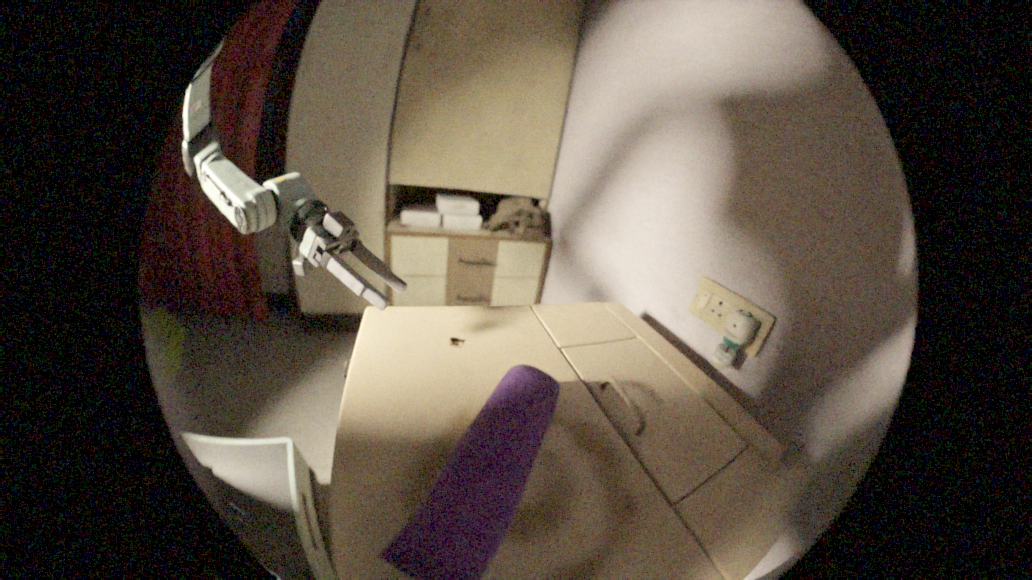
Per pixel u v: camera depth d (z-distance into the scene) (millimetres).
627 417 295
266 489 259
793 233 332
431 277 1042
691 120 517
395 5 625
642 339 469
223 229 731
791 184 324
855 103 133
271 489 267
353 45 651
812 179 282
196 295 736
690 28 442
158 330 409
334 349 993
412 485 180
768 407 352
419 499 170
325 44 599
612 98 780
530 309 505
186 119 111
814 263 296
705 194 509
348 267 308
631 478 216
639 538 156
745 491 184
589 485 208
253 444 329
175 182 465
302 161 773
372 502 154
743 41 324
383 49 705
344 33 609
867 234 190
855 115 148
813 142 263
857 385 187
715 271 494
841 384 221
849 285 230
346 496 150
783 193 343
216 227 722
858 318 209
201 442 213
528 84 948
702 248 524
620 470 225
